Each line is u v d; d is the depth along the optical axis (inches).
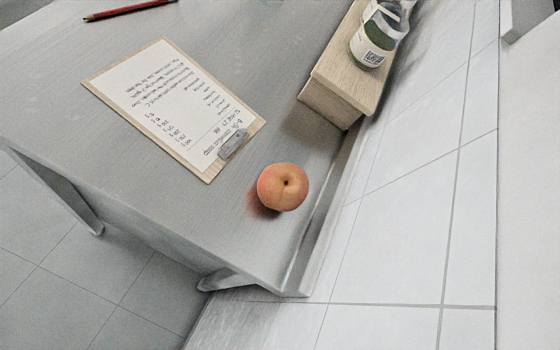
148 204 15.14
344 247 13.99
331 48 20.01
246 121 19.39
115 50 17.62
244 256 16.17
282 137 20.34
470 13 16.24
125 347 38.77
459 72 13.52
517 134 8.44
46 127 14.54
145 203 15.10
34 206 40.44
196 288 44.88
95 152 15.03
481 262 7.09
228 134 18.46
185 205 15.89
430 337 7.19
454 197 9.19
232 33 22.08
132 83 17.10
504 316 6.03
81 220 33.73
